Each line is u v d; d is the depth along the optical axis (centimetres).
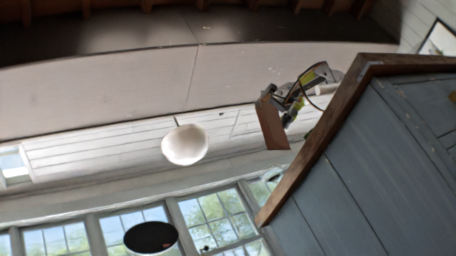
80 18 181.4
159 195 317.2
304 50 231.7
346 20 276.5
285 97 127.6
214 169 356.7
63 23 174.4
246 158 377.9
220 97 234.8
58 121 185.3
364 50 262.9
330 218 81.3
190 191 336.8
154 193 315.9
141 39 178.3
